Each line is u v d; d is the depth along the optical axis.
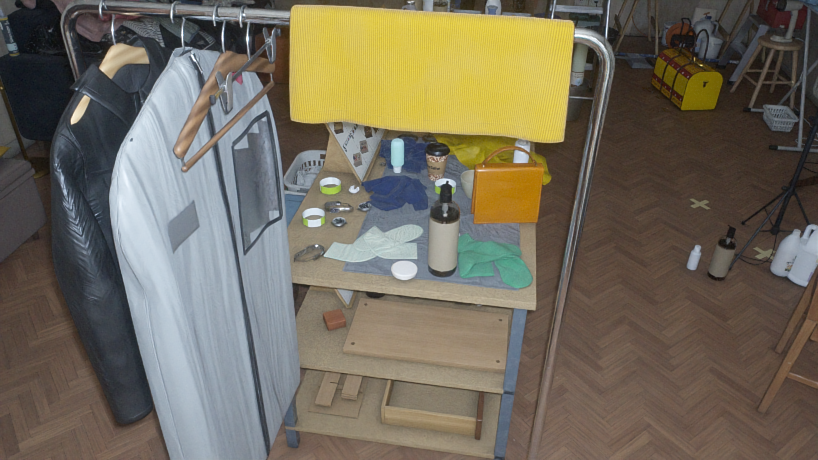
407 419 2.123
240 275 1.391
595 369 2.524
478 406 2.099
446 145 2.190
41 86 3.685
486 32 1.022
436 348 2.003
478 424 2.063
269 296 1.620
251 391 1.564
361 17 1.043
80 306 1.134
